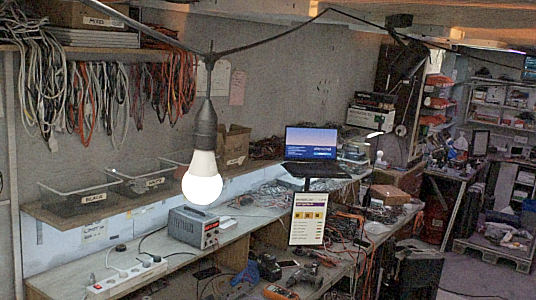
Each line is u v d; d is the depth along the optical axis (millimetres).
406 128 4650
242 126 2763
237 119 2975
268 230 3184
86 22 1650
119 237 2358
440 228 5439
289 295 2521
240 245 2740
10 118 1758
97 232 2235
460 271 4855
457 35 3075
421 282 3669
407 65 2168
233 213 2889
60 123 1919
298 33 3355
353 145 4219
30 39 1468
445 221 5424
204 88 2645
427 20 2414
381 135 4807
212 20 2582
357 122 4304
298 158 2932
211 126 799
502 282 4692
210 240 2403
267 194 3194
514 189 6670
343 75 4133
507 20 1870
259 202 3120
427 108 4707
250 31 2886
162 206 2567
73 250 2143
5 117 1759
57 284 1950
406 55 2169
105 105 2023
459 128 7132
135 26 532
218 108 2792
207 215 2430
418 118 4602
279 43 3181
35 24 1493
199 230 2356
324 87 3882
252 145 3034
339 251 3175
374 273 3531
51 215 1808
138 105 2281
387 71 4669
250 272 2715
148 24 2076
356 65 4315
